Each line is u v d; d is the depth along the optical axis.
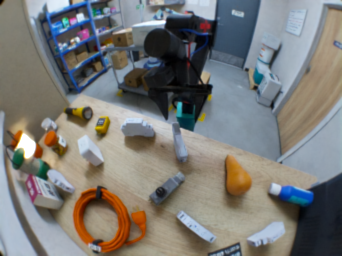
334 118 0.409
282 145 1.280
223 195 0.279
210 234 0.173
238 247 0.185
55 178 0.224
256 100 1.886
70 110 0.422
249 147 1.343
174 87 0.261
